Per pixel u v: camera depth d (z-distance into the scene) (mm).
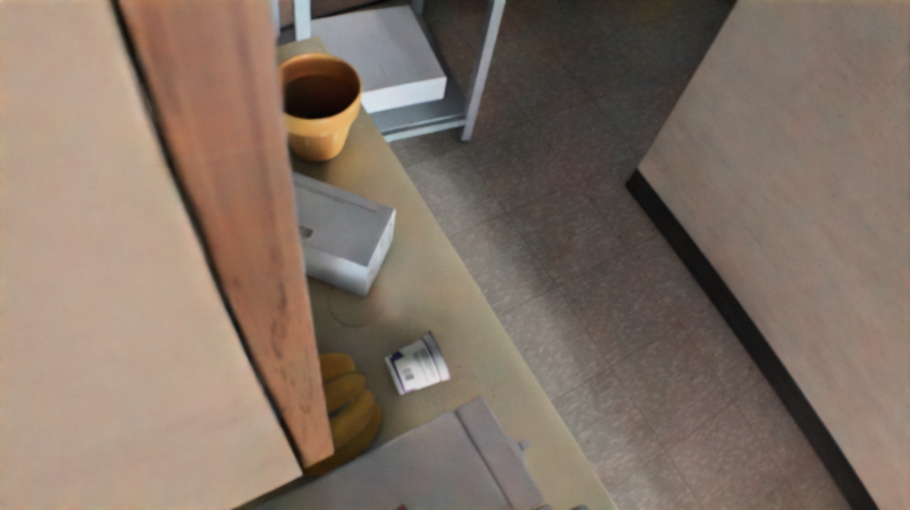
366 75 1981
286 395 183
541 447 817
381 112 2044
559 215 2126
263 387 185
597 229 2120
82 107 62
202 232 97
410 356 795
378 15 2133
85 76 59
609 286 2017
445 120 2082
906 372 1432
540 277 1997
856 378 1597
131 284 94
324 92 984
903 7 1112
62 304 88
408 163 2144
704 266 2026
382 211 855
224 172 88
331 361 749
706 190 1891
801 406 1830
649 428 1797
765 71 1517
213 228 98
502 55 2475
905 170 1259
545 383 1825
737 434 1821
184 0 61
